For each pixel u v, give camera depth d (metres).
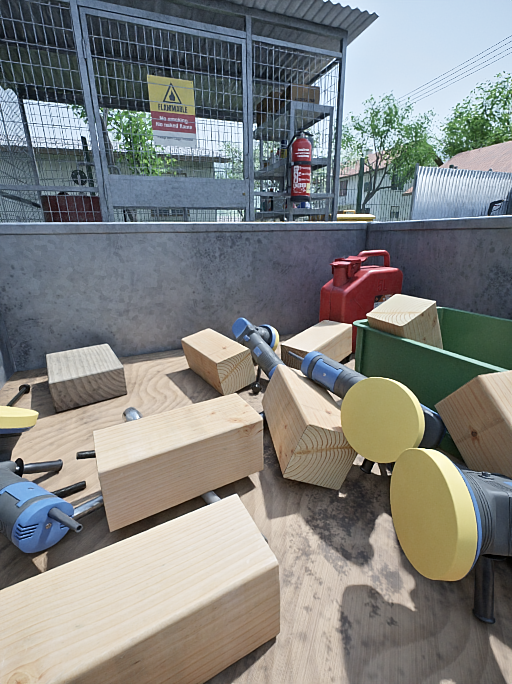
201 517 0.309
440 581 0.333
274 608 0.272
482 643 0.282
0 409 0.452
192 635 0.236
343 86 2.542
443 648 0.279
